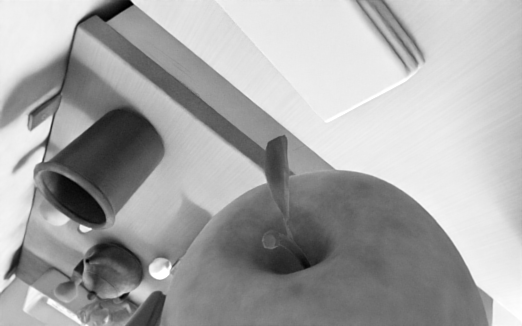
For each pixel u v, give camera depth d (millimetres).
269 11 240
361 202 72
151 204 512
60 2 310
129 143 377
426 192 326
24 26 292
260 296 58
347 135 318
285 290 57
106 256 599
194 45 318
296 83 267
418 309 55
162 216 521
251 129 409
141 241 596
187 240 538
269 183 66
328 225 74
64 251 758
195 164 420
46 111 424
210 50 315
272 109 331
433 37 244
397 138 302
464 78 253
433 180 315
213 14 293
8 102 352
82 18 360
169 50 400
